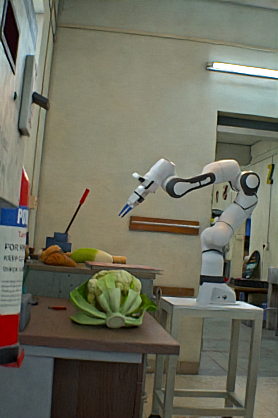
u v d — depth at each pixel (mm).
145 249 4344
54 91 4356
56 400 1637
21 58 683
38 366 1246
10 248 1007
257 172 10051
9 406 1233
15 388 1237
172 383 2602
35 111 3521
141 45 4451
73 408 1641
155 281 4335
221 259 2831
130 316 1476
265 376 4378
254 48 4532
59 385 1642
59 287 2193
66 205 4307
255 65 4536
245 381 4165
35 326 1330
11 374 1239
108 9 4445
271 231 9023
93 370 1655
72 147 4341
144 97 4424
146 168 4387
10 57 580
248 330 7159
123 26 4447
